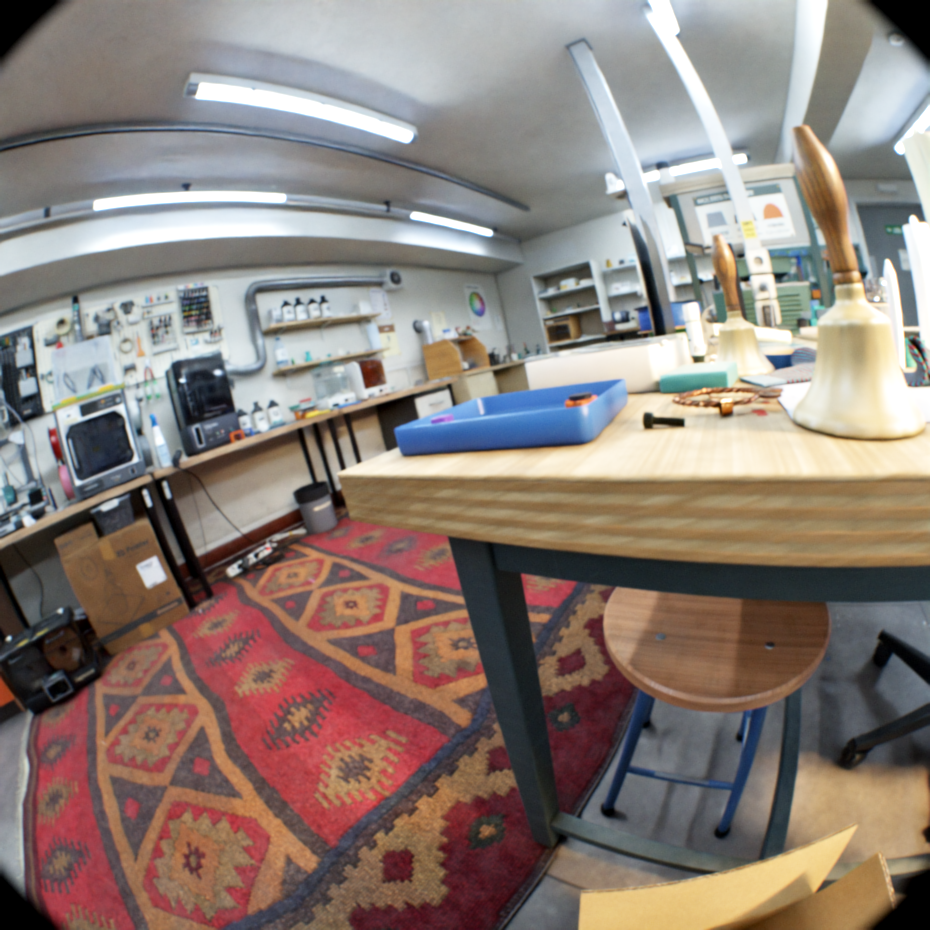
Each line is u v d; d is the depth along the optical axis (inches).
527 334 190.75
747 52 30.53
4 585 38.96
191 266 76.33
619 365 13.84
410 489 9.45
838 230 4.03
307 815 22.40
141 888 10.30
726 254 12.19
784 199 35.94
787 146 57.72
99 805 17.41
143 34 14.45
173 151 42.69
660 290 23.76
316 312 105.56
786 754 14.37
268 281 94.02
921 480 2.82
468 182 98.44
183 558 79.34
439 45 38.62
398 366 138.12
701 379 11.20
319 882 15.95
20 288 37.56
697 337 20.28
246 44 26.40
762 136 62.02
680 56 29.12
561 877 15.40
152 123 32.27
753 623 14.04
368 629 50.75
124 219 49.48
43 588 49.19
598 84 41.52
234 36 23.75
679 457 6.09
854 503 3.66
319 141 59.01
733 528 5.07
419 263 143.43
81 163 29.83
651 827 17.17
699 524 5.43
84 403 47.29
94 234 44.86
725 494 5.01
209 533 86.16
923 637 17.14
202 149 46.67
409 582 62.22
